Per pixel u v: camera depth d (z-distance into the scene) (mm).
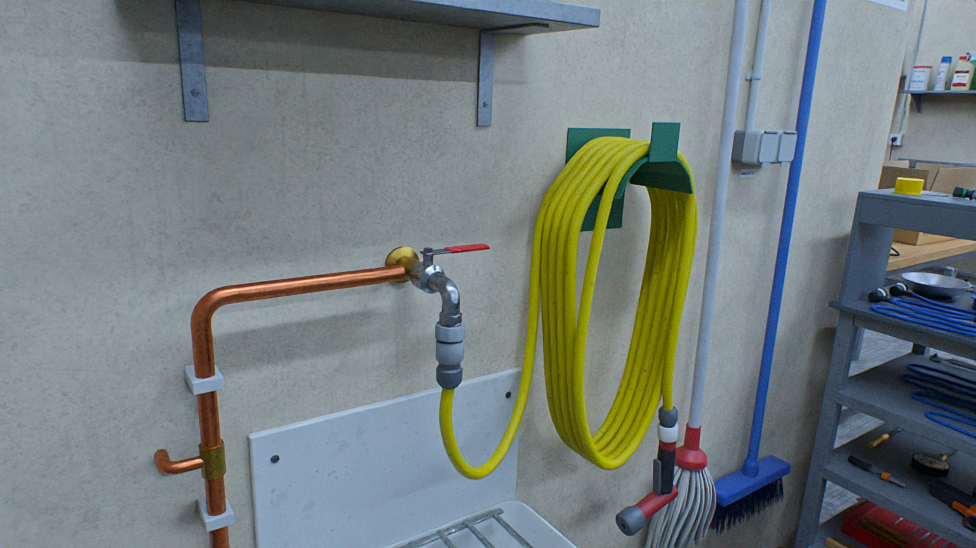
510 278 999
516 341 1038
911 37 4781
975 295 1522
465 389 985
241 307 769
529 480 1135
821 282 1568
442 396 804
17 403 661
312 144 771
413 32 810
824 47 1335
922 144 4804
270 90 729
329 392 865
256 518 835
